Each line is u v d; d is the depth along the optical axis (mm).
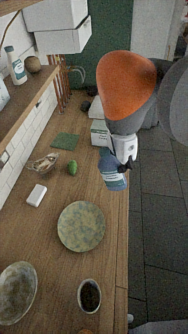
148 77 344
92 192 907
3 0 500
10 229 813
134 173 2000
